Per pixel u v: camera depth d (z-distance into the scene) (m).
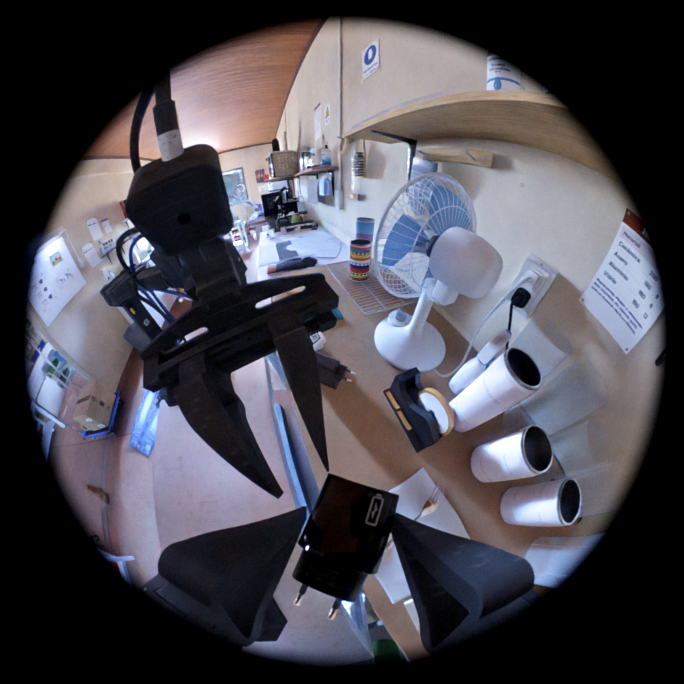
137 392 1.126
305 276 0.117
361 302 0.599
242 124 1.619
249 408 0.473
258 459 0.080
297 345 0.089
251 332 0.102
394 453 0.295
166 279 0.155
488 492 0.220
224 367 0.112
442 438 0.307
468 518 0.196
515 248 0.268
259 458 0.081
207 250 0.081
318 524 0.061
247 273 2.602
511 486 0.215
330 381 0.359
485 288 0.218
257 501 0.310
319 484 0.259
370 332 0.504
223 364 0.110
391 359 0.423
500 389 0.195
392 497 0.069
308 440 0.313
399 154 0.434
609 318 0.108
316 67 0.404
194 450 0.368
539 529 0.126
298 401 0.083
